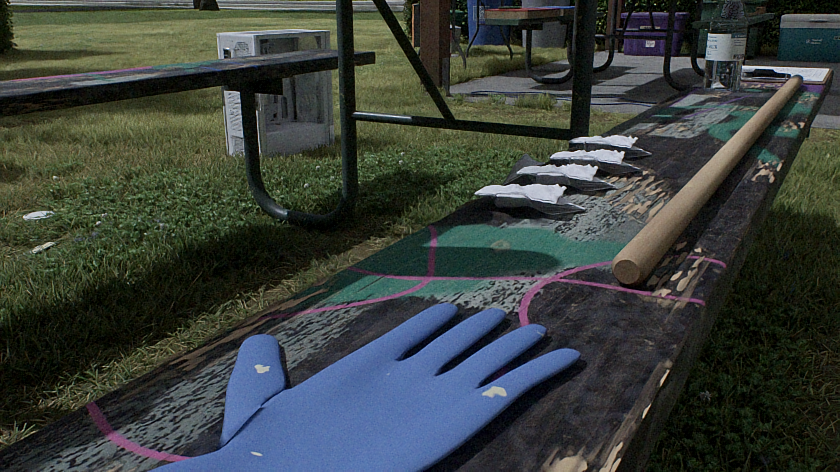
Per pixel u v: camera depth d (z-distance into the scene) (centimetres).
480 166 277.8
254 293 165.3
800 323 151.3
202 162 274.3
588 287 49.5
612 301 47.2
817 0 730.4
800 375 131.0
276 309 46.1
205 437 33.0
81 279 163.7
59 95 148.5
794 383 127.4
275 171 256.7
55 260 175.1
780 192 231.0
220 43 283.2
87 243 187.9
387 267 53.1
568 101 447.0
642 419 34.7
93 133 340.0
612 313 45.5
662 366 39.1
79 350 140.5
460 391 36.0
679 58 720.6
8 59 671.7
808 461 102.0
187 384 37.4
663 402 38.5
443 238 59.3
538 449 32.0
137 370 132.0
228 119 291.5
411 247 57.2
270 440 32.4
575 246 57.4
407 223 213.8
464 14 912.6
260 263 180.4
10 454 31.9
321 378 36.7
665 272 52.0
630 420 34.2
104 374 131.7
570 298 47.7
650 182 76.3
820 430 111.2
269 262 183.4
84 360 134.7
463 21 913.8
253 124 211.7
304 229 210.8
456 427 32.1
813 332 141.4
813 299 156.5
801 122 110.1
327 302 47.2
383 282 50.4
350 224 209.5
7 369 131.0
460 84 529.3
